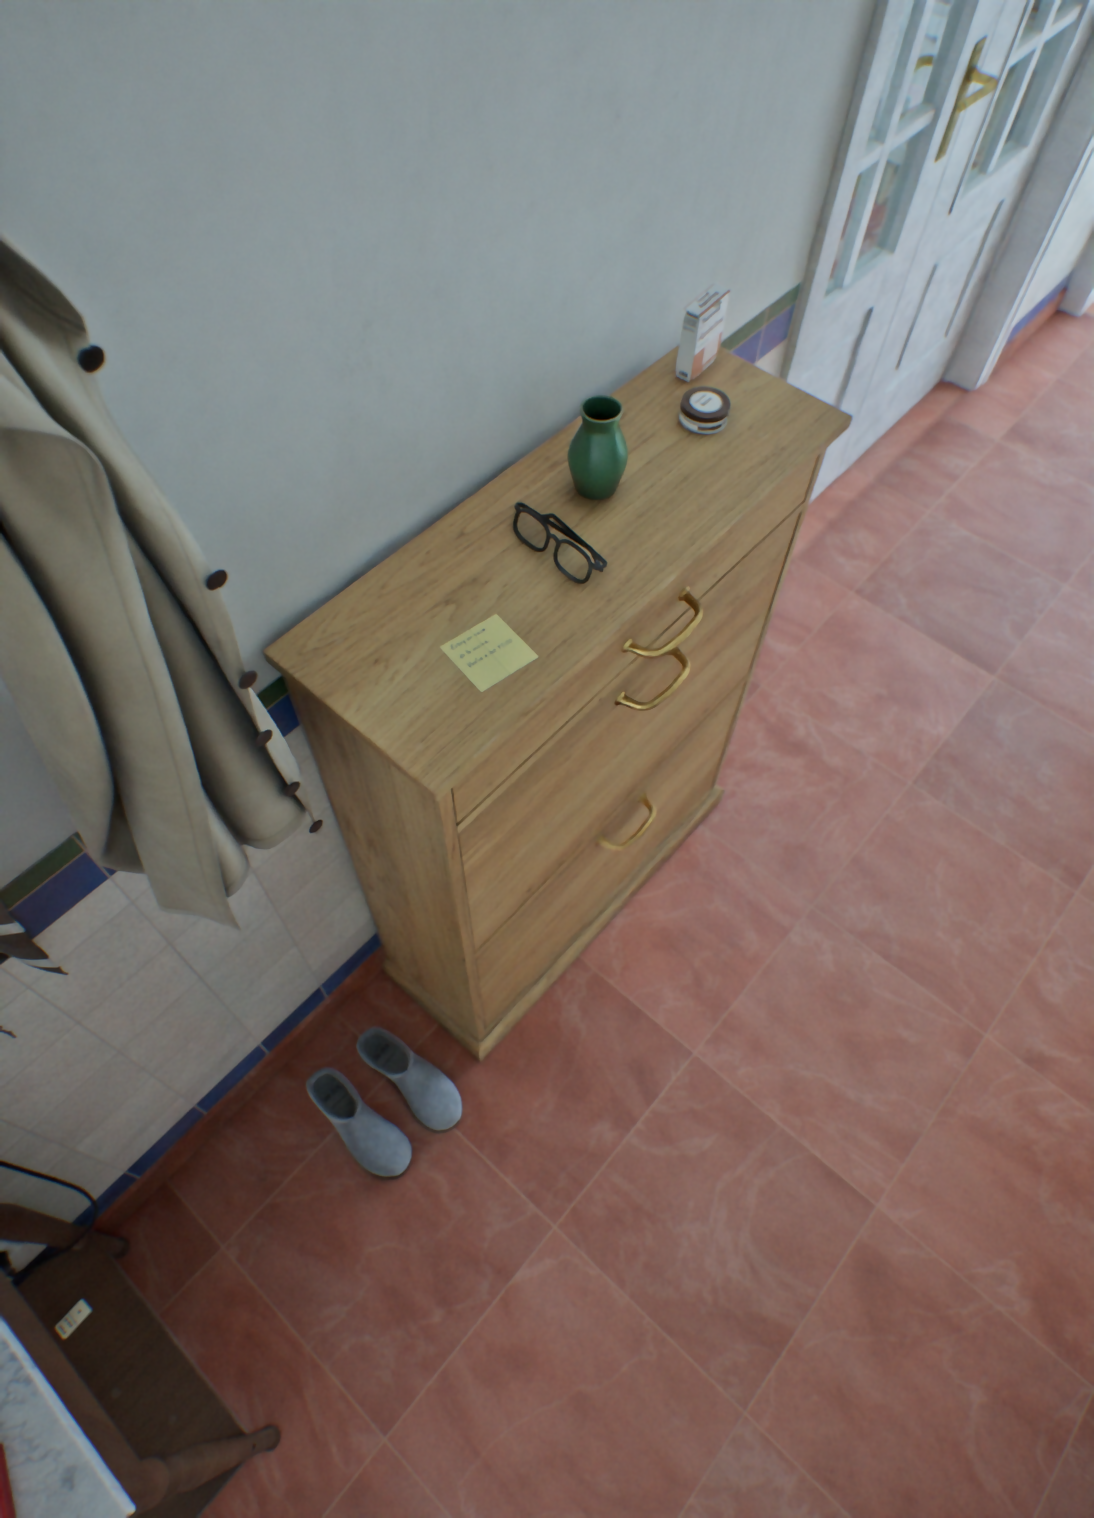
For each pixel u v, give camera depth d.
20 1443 0.828
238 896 1.310
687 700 1.478
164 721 0.711
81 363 0.573
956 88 1.761
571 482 1.153
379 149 0.778
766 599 1.487
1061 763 2.162
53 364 0.553
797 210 1.385
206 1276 1.591
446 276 0.922
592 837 1.517
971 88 1.813
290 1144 1.705
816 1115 1.744
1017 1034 1.828
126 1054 1.327
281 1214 1.644
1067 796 2.116
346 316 0.856
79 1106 1.311
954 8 1.645
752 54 1.085
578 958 1.900
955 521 2.576
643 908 1.959
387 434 0.992
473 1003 1.557
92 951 1.123
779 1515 1.433
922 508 2.601
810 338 1.673
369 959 1.815
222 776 0.823
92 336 0.686
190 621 0.747
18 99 0.566
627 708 1.274
